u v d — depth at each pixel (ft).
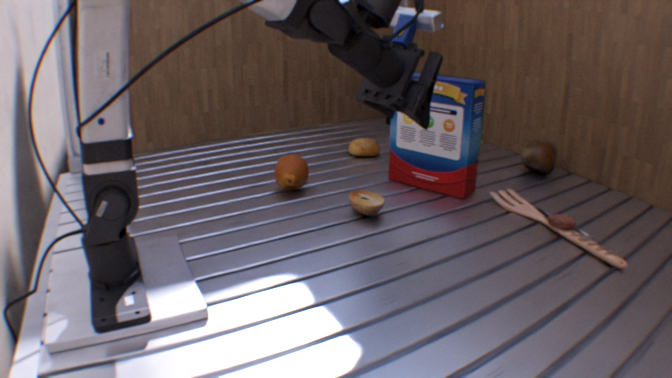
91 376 1.101
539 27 2.899
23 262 4.551
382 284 1.702
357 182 2.735
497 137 3.560
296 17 1.450
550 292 1.553
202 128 3.678
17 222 4.643
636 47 2.223
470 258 1.836
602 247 1.768
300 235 2.059
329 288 1.642
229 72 3.631
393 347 1.319
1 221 3.977
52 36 1.262
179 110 3.516
